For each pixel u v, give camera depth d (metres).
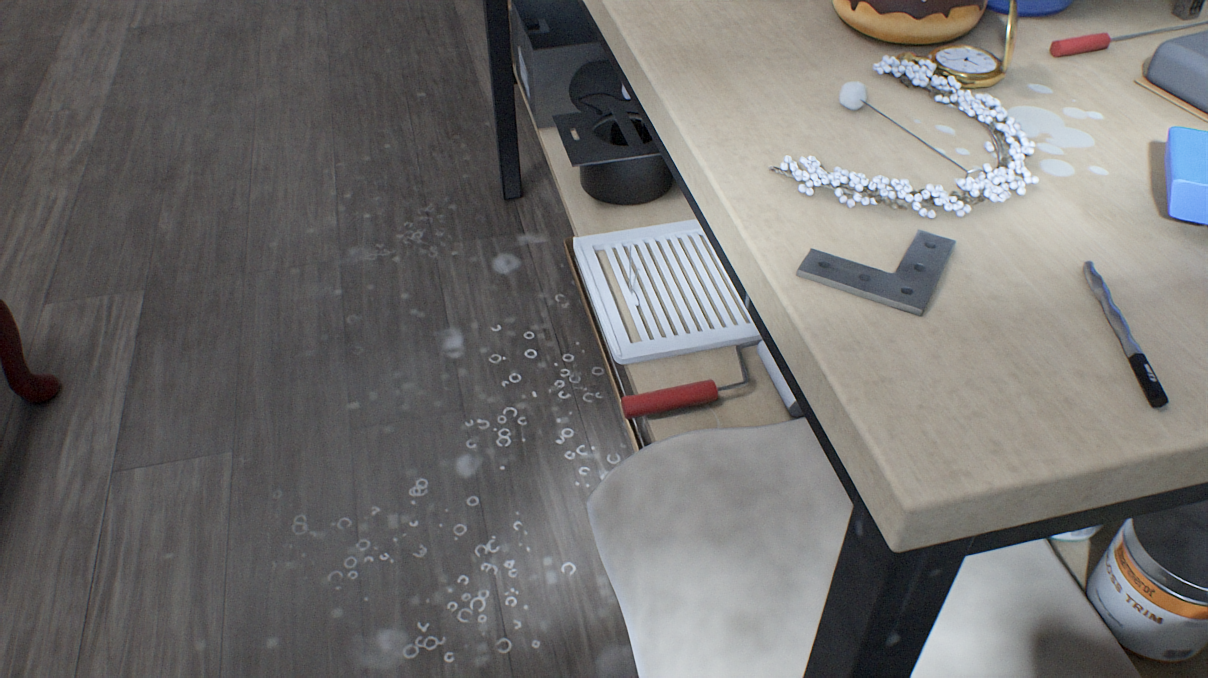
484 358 1.584
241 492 1.378
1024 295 0.431
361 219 1.887
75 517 1.346
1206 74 0.537
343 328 1.644
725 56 0.612
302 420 1.483
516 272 1.755
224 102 2.252
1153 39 0.627
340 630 1.210
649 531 0.959
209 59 2.424
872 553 0.427
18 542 1.314
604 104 1.435
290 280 1.744
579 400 1.510
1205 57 0.541
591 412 1.490
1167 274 0.441
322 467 1.411
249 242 1.833
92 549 1.305
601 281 1.245
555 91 1.520
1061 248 0.457
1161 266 0.446
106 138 2.134
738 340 1.162
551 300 1.694
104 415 1.494
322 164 2.041
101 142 2.121
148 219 1.895
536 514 1.344
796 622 0.855
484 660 1.178
